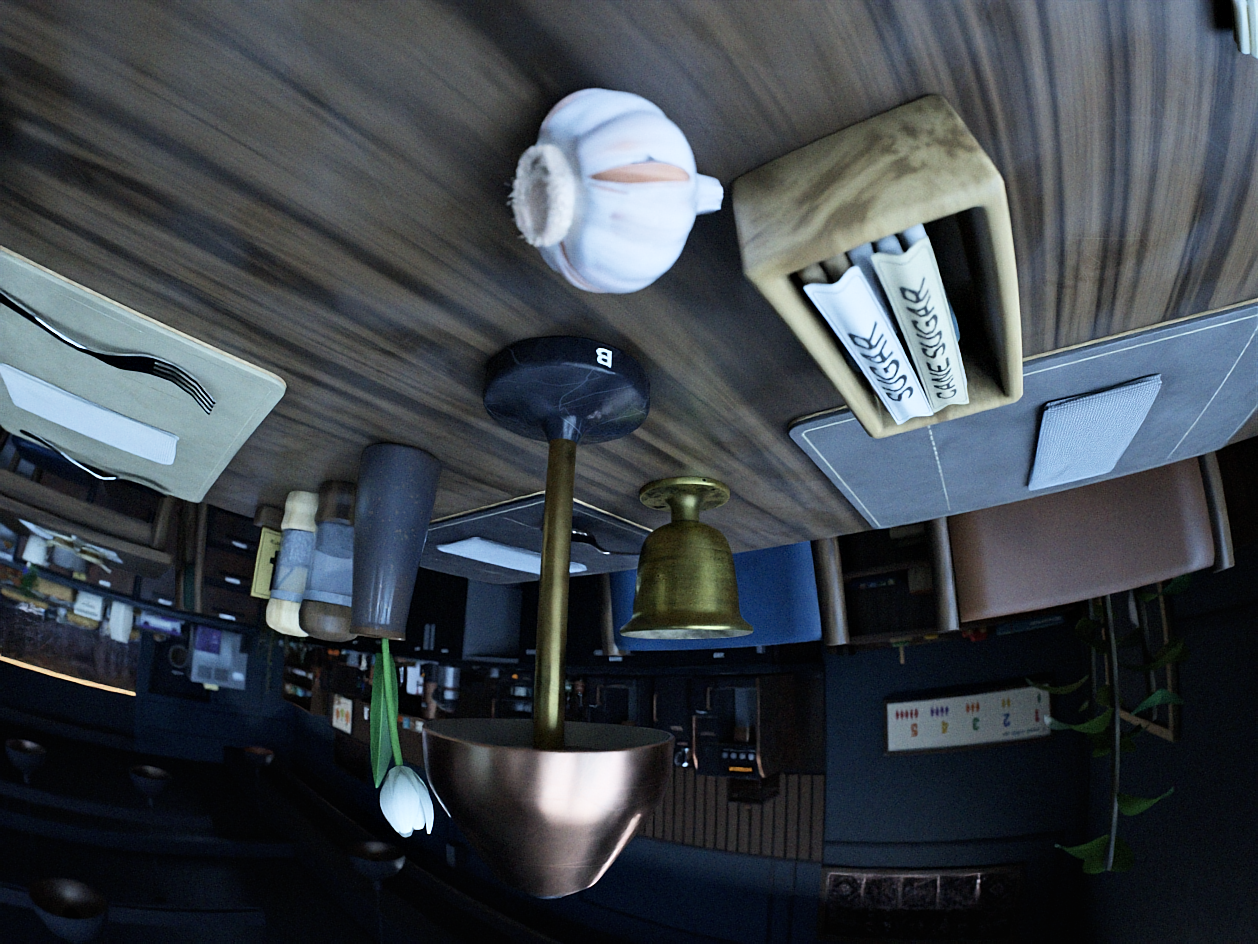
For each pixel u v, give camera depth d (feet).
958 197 0.308
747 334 0.712
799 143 0.416
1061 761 5.534
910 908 5.975
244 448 1.088
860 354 0.509
